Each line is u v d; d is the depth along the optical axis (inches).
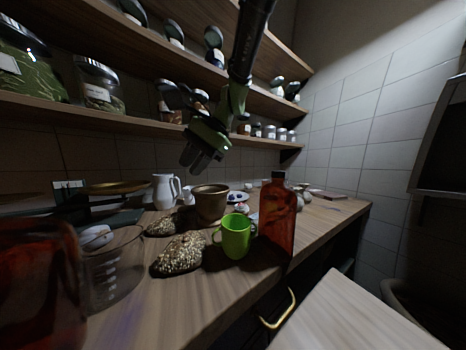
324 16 31.52
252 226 13.37
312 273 15.01
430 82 20.32
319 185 33.51
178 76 20.03
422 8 21.30
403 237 22.84
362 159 26.04
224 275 8.43
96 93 13.99
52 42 16.40
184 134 8.92
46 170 17.52
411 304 18.82
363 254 27.24
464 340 16.35
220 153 8.84
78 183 14.53
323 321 5.91
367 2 25.78
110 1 18.72
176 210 19.34
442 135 19.37
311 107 34.23
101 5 12.68
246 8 4.99
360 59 26.09
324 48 31.37
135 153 21.80
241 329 8.88
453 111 18.85
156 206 19.24
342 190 29.20
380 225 24.77
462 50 18.94
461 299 20.13
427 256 21.39
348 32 27.74
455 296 20.39
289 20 36.96
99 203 14.47
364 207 21.85
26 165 16.82
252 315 9.21
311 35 33.96
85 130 18.61
